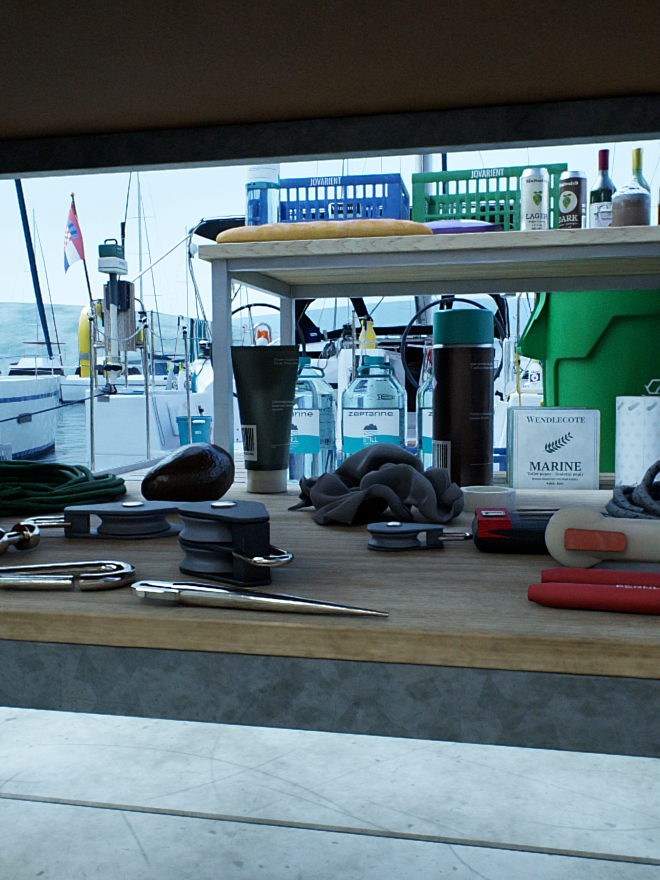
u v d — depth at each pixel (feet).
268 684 1.536
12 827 3.460
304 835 3.381
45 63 2.702
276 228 6.867
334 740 4.262
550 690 1.434
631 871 3.120
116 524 2.327
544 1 2.284
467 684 1.462
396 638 1.475
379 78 2.857
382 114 3.236
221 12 2.337
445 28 2.454
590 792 3.711
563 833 3.379
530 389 20.677
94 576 1.751
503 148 3.229
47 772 3.940
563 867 3.148
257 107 3.150
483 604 1.630
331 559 2.047
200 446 2.861
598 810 3.557
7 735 4.355
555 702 1.434
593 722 1.423
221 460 2.856
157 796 3.703
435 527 2.163
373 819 3.496
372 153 3.285
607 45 2.590
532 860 3.195
